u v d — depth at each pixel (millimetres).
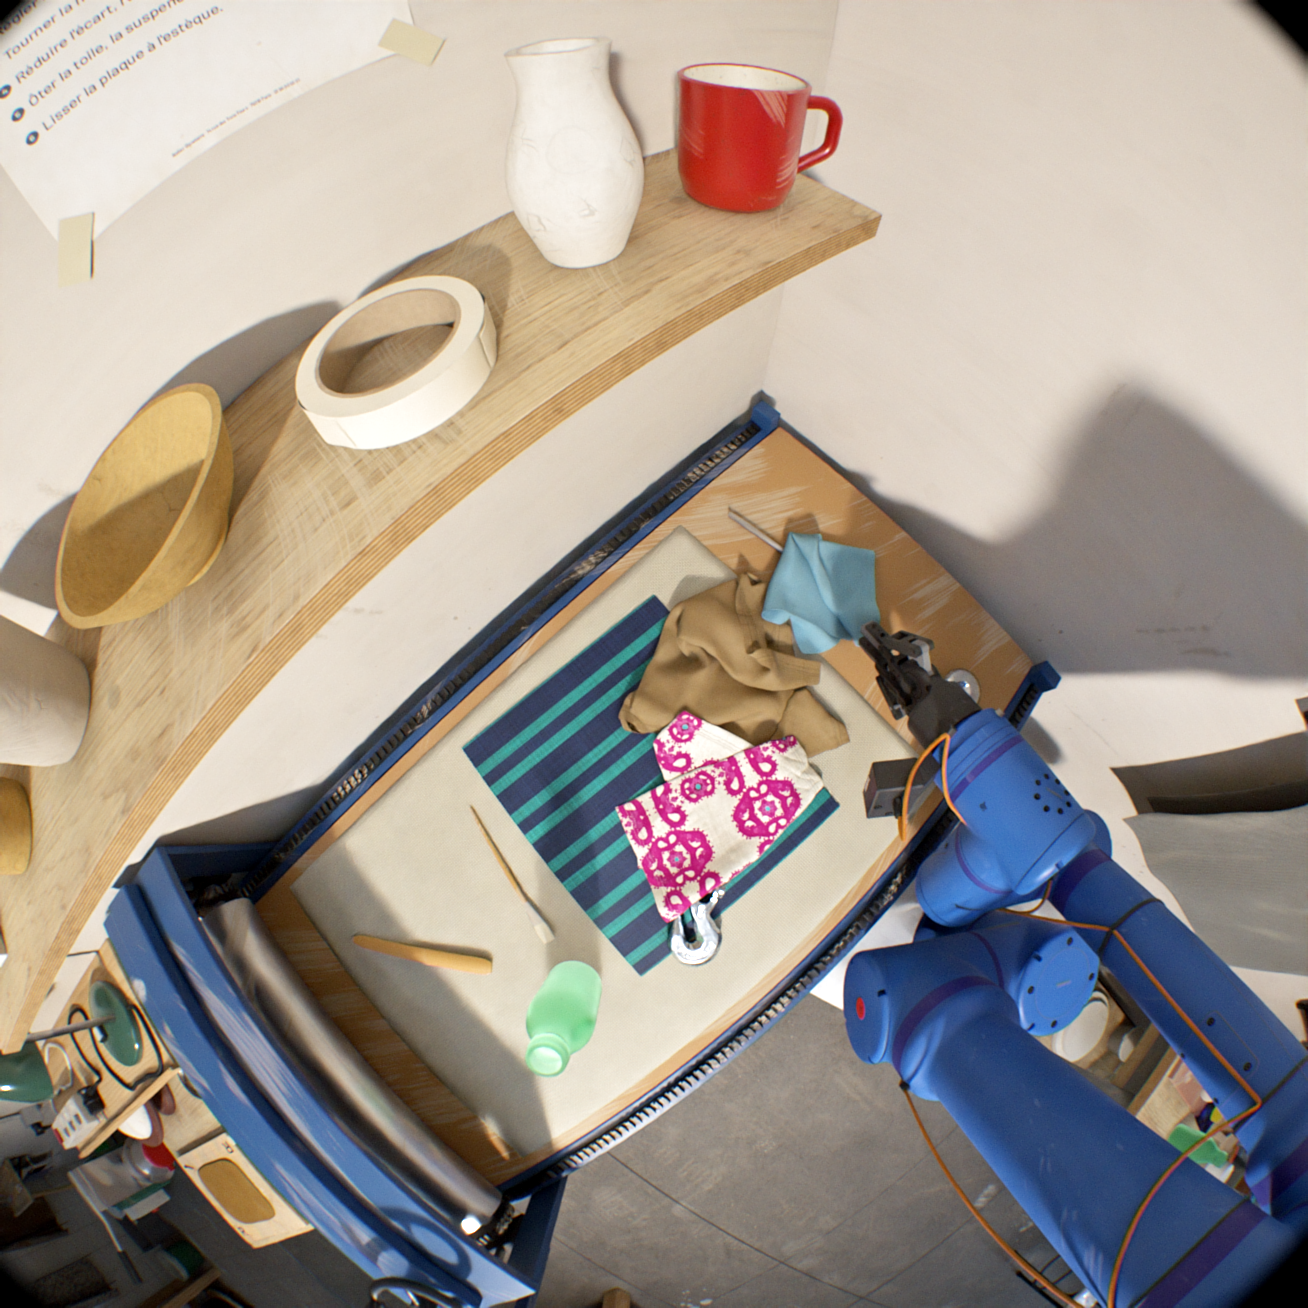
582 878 600
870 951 552
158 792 181
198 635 193
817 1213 995
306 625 205
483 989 561
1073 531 495
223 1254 752
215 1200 422
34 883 154
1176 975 224
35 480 150
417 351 234
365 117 158
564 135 163
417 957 565
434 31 132
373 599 495
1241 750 384
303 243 198
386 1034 540
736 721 643
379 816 628
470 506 509
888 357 556
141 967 346
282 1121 321
